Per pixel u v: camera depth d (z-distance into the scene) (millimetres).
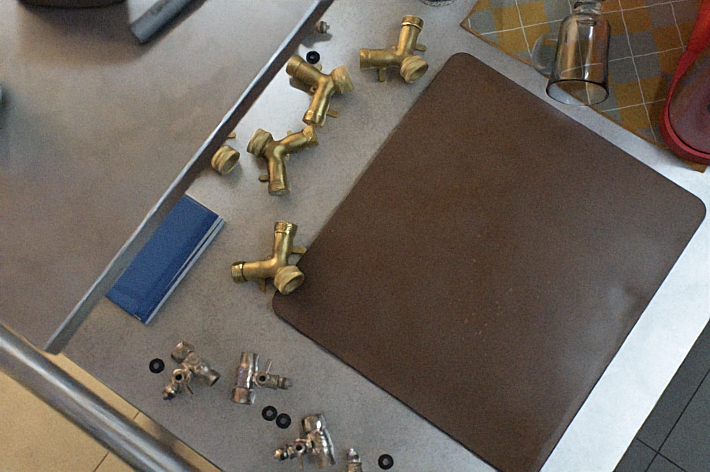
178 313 1132
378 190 1148
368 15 1217
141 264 1118
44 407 1980
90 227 672
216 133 688
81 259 666
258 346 1121
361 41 1208
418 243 1132
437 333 1107
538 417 1083
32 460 1955
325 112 1163
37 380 636
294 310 1116
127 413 1974
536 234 1132
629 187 1144
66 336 671
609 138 1173
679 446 1941
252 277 1114
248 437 1097
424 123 1167
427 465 1086
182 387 1094
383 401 1104
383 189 1148
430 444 1092
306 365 1115
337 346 1105
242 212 1159
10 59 702
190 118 689
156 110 691
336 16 1217
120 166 682
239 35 704
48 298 660
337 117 1185
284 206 1160
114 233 670
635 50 1199
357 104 1189
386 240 1134
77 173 681
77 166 682
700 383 1969
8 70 700
